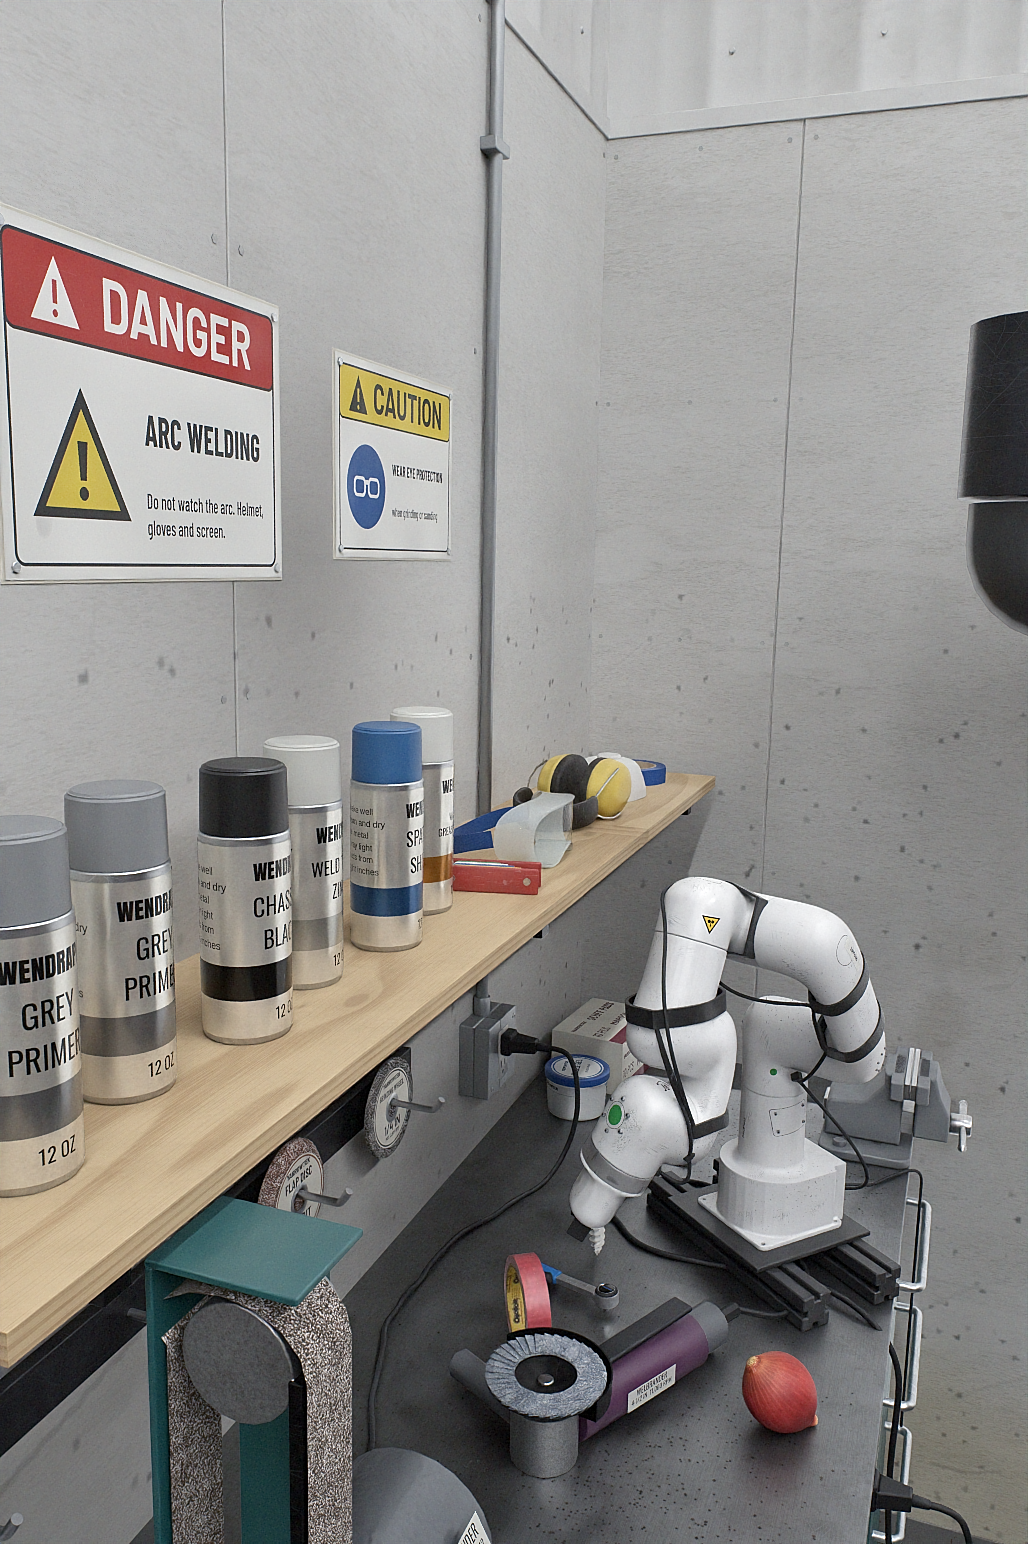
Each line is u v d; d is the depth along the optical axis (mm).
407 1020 935
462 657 1584
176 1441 696
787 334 1924
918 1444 2125
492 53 1500
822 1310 1366
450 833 1207
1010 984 1953
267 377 1106
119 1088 774
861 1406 1241
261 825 854
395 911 1082
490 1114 1821
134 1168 699
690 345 1979
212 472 1039
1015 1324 2033
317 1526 673
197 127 985
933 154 1812
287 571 1167
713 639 2039
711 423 1986
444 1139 1657
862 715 1971
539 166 1703
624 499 2057
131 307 925
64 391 866
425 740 1173
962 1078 2003
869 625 1946
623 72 1954
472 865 1296
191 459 1010
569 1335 1208
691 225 1950
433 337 1427
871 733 1971
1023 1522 2080
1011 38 1755
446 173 1425
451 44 1411
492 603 1615
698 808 2092
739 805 2066
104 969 760
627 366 2021
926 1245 1646
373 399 1298
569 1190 1654
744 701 2036
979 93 1774
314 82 1143
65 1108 674
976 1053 1988
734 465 1983
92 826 747
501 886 1286
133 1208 656
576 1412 1102
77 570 893
